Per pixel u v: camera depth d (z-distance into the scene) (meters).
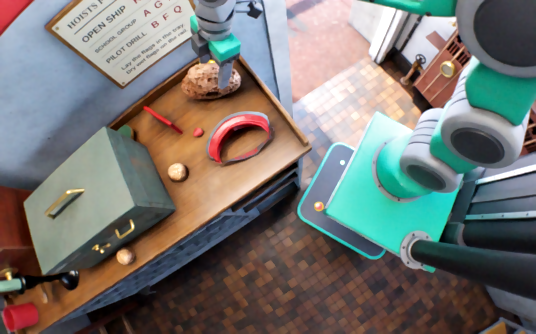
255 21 0.668
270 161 0.591
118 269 0.572
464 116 0.221
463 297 1.196
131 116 0.663
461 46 0.923
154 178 0.574
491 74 0.166
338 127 1.566
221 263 1.454
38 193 0.463
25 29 0.300
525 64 0.126
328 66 1.678
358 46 1.691
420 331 1.190
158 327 1.391
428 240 0.459
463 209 0.469
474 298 1.179
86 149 0.468
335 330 1.272
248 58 0.800
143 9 0.429
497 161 0.225
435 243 0.411
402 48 1.457
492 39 0.133
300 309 1.331
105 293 0.722
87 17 0.363
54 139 0.539
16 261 0.450
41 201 0.456
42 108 0.447
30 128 0.459
